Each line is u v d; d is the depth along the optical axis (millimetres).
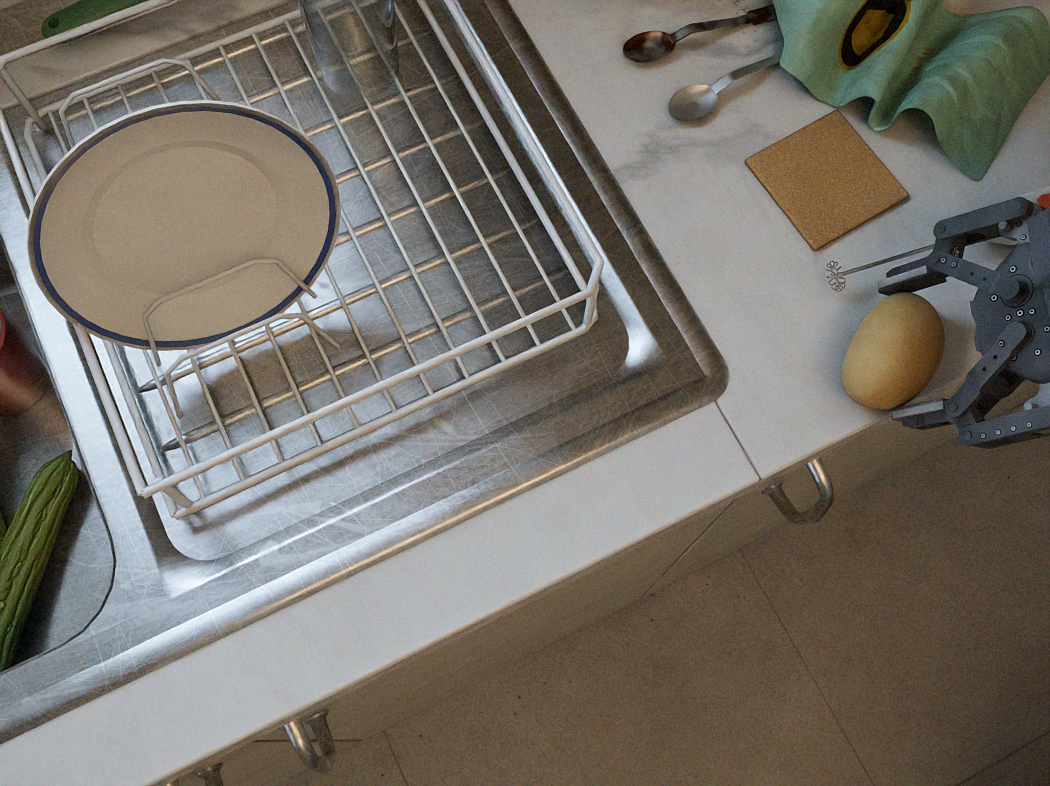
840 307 675
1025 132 723
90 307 588
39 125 709
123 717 583
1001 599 1507
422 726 1437
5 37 736
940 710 1453
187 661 594
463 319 672
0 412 805
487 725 1438
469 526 623
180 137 539
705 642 1481
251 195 591
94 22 659
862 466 1131
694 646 1479
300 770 1284
